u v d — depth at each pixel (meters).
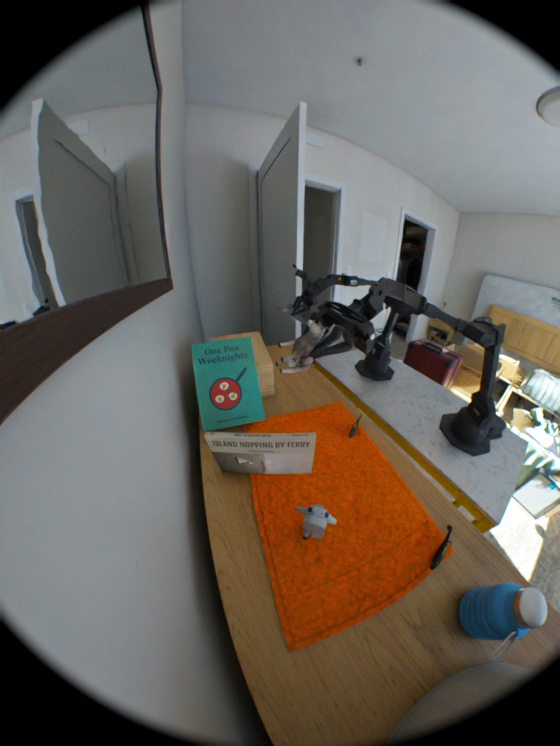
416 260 3.098
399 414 0.648
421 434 0.557
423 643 0.096
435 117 0.669
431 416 0.629
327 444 0.429
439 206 2.014
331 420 0.500
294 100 0.747
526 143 0.476
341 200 1.502
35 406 0.070
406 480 0.337
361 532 0.254
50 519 0.054
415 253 3.341
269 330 1.610
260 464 0.337
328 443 0.432
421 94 0.517
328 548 0.234
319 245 2.114
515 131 0.444
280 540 0.246
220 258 1.370
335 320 0.381
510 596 0.077
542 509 0.572
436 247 2.374
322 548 0.235
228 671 0.097
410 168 1.468
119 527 0.114
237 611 0.150
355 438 0.443
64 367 0.106
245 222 1.309
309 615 0.150
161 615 0.092
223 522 0.266
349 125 0.983
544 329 1.455
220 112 0.767
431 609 0.134
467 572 0.163
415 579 0.175
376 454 0.399
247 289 1.596
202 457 0.383
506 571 0.139
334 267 1.877
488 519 0.293
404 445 0.557
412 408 0.674
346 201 1.536
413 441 0.534
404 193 1.714
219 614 0.188
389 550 0.222
